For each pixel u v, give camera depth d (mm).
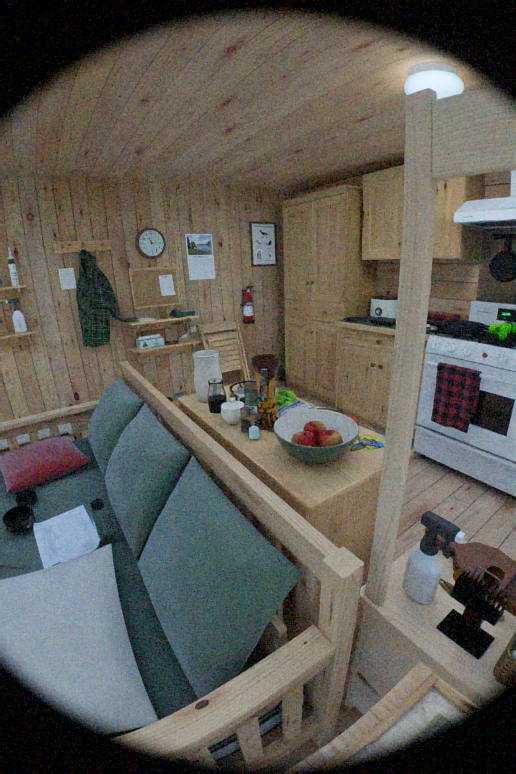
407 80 1177
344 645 657
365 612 779
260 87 1381
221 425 1199
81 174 2436
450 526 649
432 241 474
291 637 1054
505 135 339
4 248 2327
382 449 1003
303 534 667
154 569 881
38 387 2742
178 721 502
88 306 2689
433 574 690
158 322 3179
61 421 1903
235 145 2140
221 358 3486
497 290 2239
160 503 1101
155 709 653
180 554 804
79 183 2494
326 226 2872
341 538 922
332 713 776
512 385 1681
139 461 1182
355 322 2701
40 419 1810
